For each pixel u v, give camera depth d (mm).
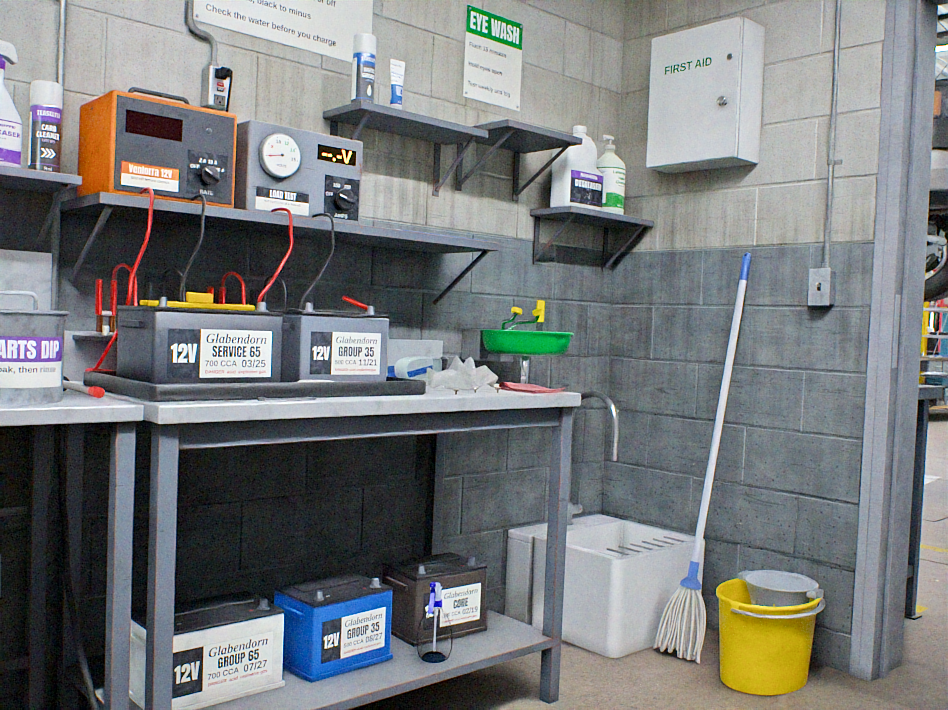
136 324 1800
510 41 3025
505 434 3111
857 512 2731
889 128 2658
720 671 2663
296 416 1835
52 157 1905
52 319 1587
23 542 2071
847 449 2758
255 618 1983
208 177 2051
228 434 1767
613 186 3174
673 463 3241
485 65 2955
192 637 1884
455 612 2406
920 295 2773
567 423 2426
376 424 2009
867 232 2718
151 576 1684
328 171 2320
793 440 2893
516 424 2308
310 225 2235
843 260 2774
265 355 1948
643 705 2454
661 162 3108
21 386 1548
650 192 3329
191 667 1885
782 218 2929
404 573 2367
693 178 3188
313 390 1929
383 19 2682
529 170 3124
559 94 3206
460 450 2975
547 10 3144
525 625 2530
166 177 2008
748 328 3020
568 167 3025
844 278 2771
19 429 2053
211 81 2268
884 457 2660
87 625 2179
